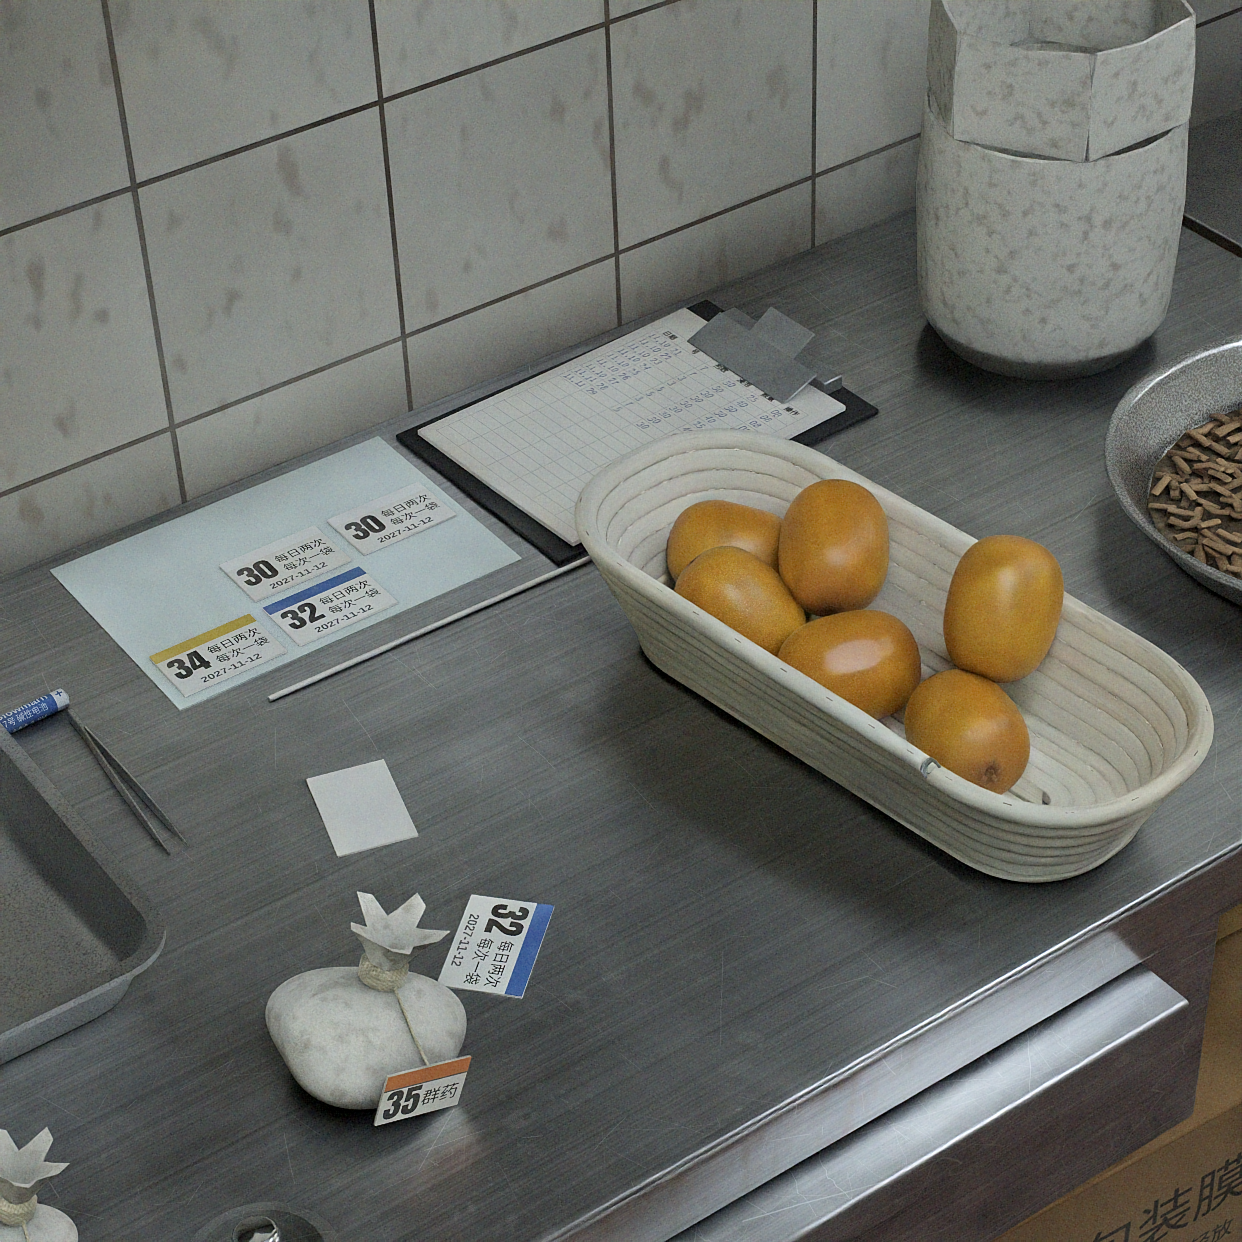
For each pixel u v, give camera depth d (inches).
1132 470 60.83
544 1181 46.58
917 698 52.95
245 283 60.39
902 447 63.08
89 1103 48.29
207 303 60.06
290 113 58.90
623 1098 47.97
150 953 48.89
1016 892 51.63
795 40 66.35
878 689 53.79
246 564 60.26
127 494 61.32
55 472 59.90
